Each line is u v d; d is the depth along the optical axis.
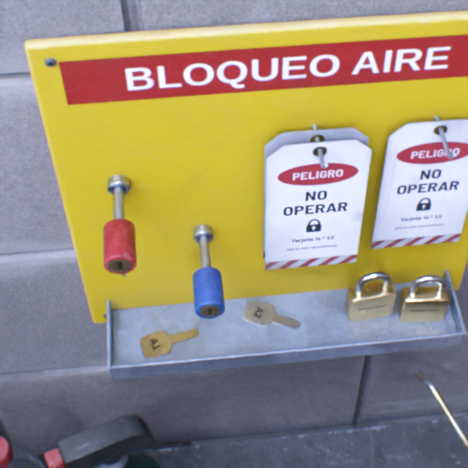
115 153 0.675
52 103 0.630
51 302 0.830
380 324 0.825
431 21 0.613
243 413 1.045
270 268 0.764
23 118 0.654
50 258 0.781
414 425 1.066
